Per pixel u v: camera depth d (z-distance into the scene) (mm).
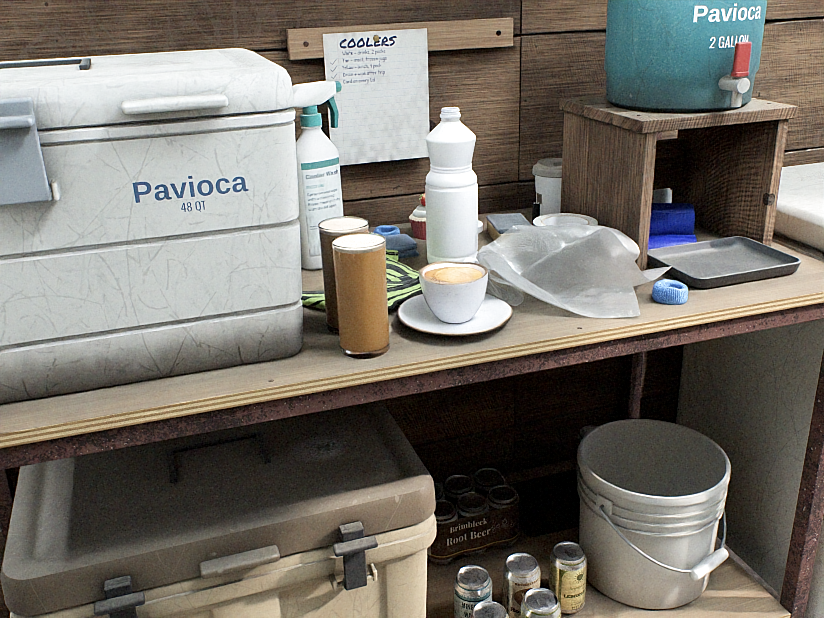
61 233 903
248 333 1020
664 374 1975
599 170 1373
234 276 985
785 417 1534
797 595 1461
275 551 1161
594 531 1500
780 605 1493
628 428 1629
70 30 1326
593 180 1396
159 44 1374
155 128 891
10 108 819
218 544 1145
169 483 1263
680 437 1603
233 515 1189
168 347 994
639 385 1903
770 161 1327
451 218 1289
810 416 1472
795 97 1810
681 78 1234
